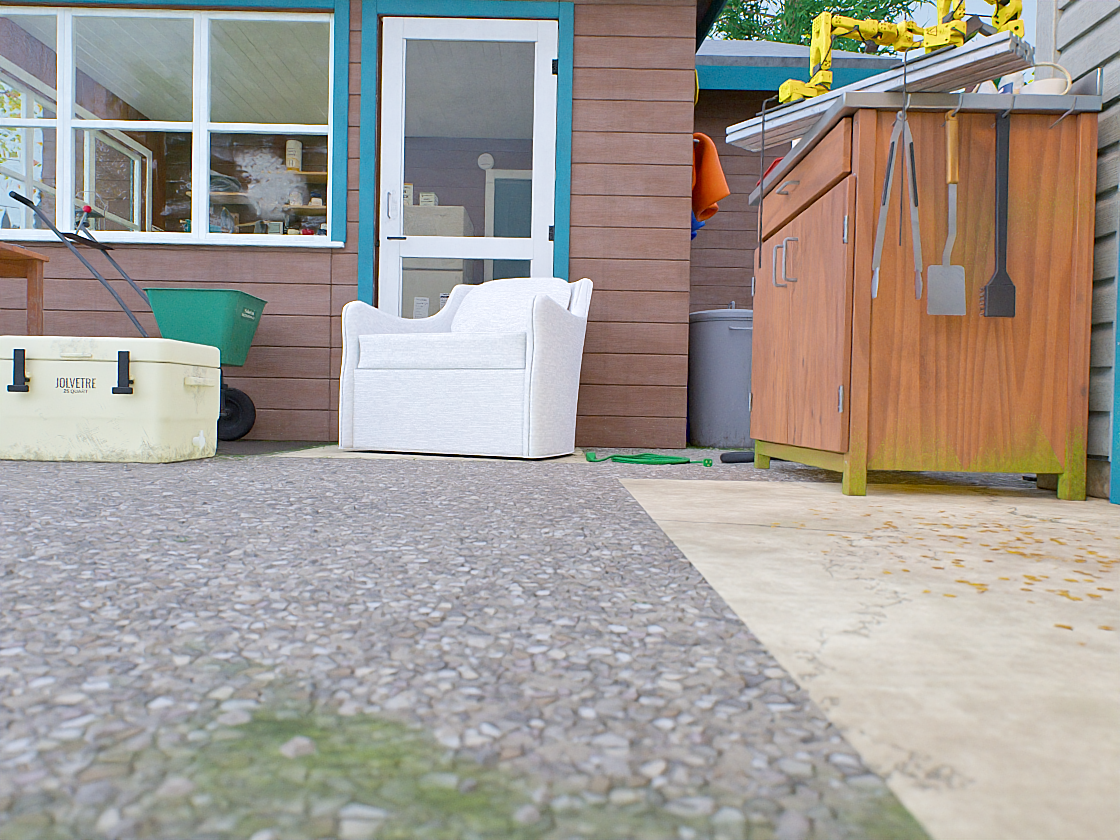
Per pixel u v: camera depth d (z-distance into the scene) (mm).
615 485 1889
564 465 2518
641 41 3702
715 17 4445
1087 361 1751
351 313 2960
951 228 1687
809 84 1980
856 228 1747
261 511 1314
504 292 3367
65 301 3726
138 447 2232
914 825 351
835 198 1826
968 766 411
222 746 416
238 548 978
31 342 2232
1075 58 1914
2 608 680
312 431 3736
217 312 3214
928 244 1761
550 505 1475
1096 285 1838
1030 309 1763
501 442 2722
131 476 1866
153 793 365
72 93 3752
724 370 3934
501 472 2197
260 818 345
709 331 3959
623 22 3700
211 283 3724
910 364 1766
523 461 2657
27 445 2244
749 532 1194
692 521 1300
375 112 3700
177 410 2287
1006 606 761
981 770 407
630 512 1398
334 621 659
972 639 646
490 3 3683
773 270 2201
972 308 1763
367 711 468
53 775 381
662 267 3721
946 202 1759
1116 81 1771
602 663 565
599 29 3701
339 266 3722
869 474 2406
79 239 3309
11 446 2245
